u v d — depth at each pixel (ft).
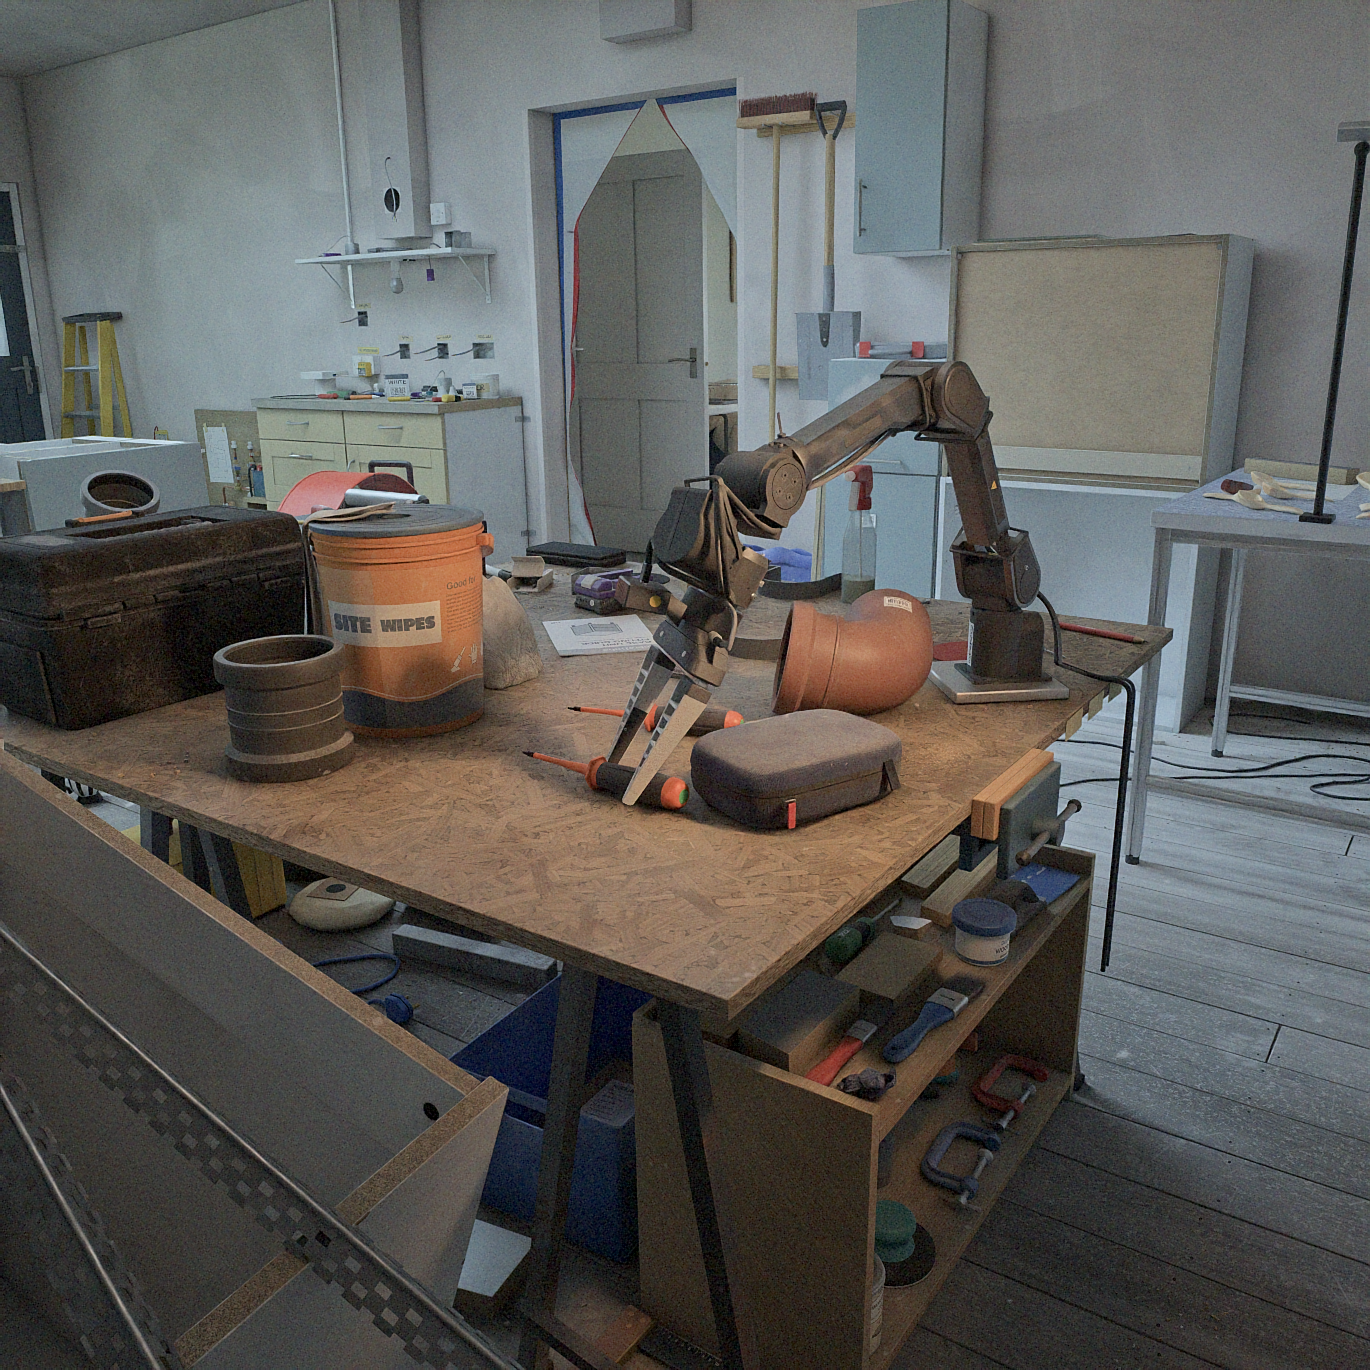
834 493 13.405
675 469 20.722
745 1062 4.350
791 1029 4.502
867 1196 4.148
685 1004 2.795
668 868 3.375
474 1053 5.740
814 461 3.827
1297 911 8.305
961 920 5.123
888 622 4.608
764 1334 4.616
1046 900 5.694
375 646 4.358
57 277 23.244
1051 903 5.692
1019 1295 5.078
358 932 8.268
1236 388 11.601
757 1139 4.381
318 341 19.369
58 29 18.856
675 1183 4.692
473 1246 5.253
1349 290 7.411
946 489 12.673
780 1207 4.399
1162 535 8.382
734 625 3.582
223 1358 2.165
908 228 12.310
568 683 5.118
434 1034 7.061
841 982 4.815
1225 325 10.850
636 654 5.543
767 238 14.394
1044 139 12.320
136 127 20.734
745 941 2.971
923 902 5.587
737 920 3.076
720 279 25.129
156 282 21.457
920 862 5.998
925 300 13.471
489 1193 5.630
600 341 20.933
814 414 14.614
